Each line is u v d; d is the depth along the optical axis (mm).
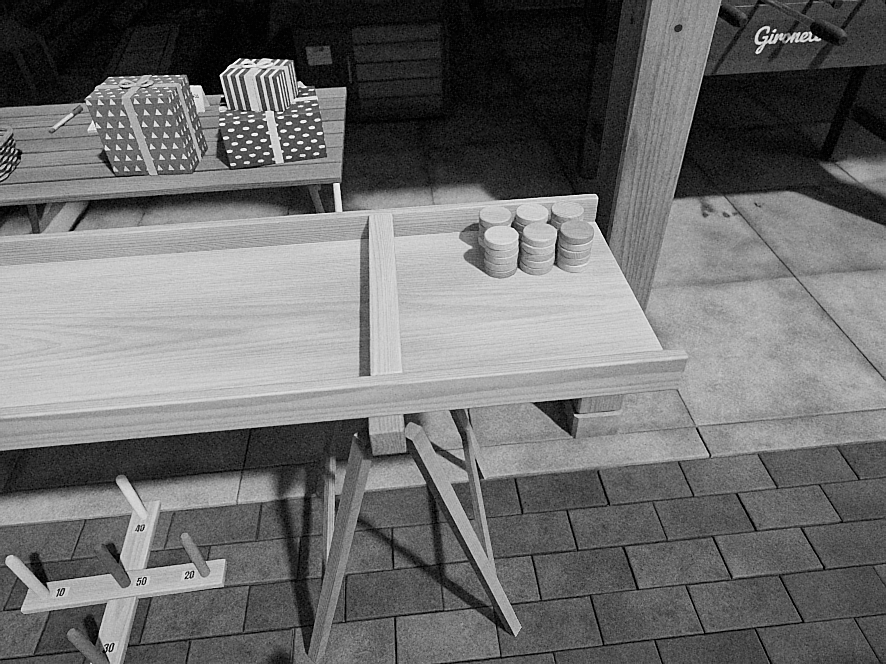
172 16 3730
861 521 1449
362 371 822
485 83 3604
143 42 3334
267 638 1283
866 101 2586
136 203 2652
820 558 1385
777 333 1939
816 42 1760
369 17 2792
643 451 1614
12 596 1364
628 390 790
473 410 1733
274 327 893
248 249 1046
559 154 2899
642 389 791
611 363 757
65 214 2450
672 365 767
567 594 1337
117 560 1421
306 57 2939
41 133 1457
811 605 1306
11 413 719
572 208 996
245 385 808
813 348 1885
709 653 1239
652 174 1157
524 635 1275
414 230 1061
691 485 1534
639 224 1228
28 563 1426
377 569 1390
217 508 1517
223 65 3953
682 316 2011
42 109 1568
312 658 1228
